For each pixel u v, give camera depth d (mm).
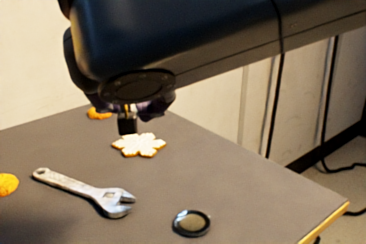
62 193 656
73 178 695
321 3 200
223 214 613
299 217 609
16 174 705
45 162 741
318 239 1592
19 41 874
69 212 614
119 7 219
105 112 468
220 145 805
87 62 222
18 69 893
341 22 225
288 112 1788
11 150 779
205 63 232
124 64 215
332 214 625
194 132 854
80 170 718
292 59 1661
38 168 723
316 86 1886
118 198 625
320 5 201
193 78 249
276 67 1600
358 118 2387
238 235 572
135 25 214
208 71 244
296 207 630
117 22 216
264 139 1724
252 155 771
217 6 205
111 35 215
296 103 1810
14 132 846
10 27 851
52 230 577
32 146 794
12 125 928
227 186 679
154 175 706
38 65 922
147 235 570
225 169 726
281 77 1504
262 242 560
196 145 804
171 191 665
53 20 910
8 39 857
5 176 672
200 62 229
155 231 578
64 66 967
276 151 1834
